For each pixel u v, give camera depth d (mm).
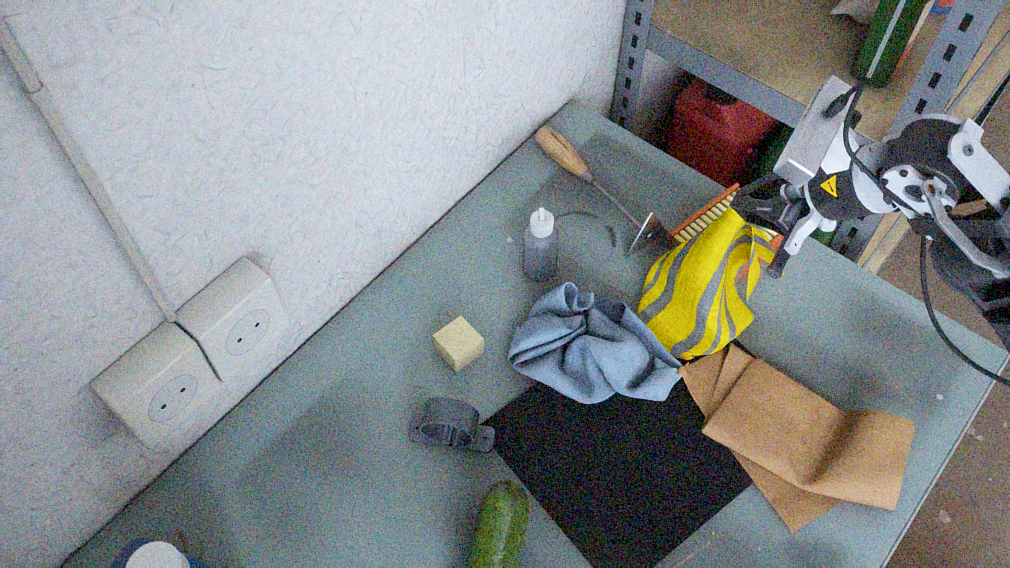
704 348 968
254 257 835
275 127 758
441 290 1024
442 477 902
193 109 673
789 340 987
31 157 584
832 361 972
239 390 942
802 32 1149
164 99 646
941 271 699
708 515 877
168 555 634
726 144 1363
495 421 932
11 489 746
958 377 961
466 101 984
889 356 975
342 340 989
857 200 704
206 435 928
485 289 1024
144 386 746
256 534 871
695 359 971
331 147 835
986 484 1782
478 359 975
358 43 783
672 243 1043
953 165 643
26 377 689
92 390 758
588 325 954
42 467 762
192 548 864
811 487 881
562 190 1103
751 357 957
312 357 977
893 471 846
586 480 897
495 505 806
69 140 588
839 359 973
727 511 882
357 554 860
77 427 769
